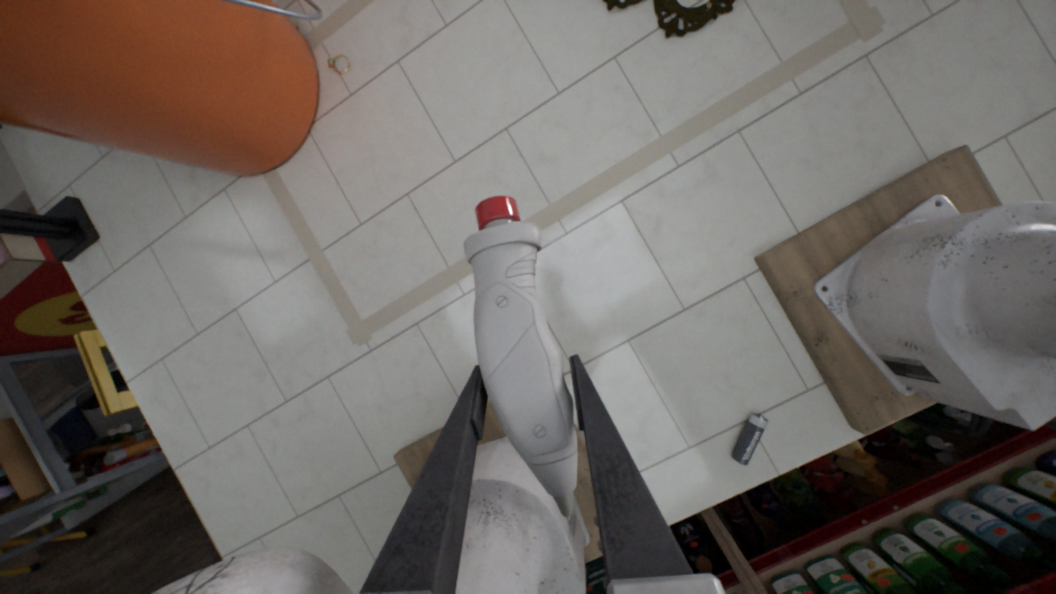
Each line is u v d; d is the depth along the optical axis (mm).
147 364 412
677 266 331
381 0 353
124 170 402
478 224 162
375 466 382
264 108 308
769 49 311
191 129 275
